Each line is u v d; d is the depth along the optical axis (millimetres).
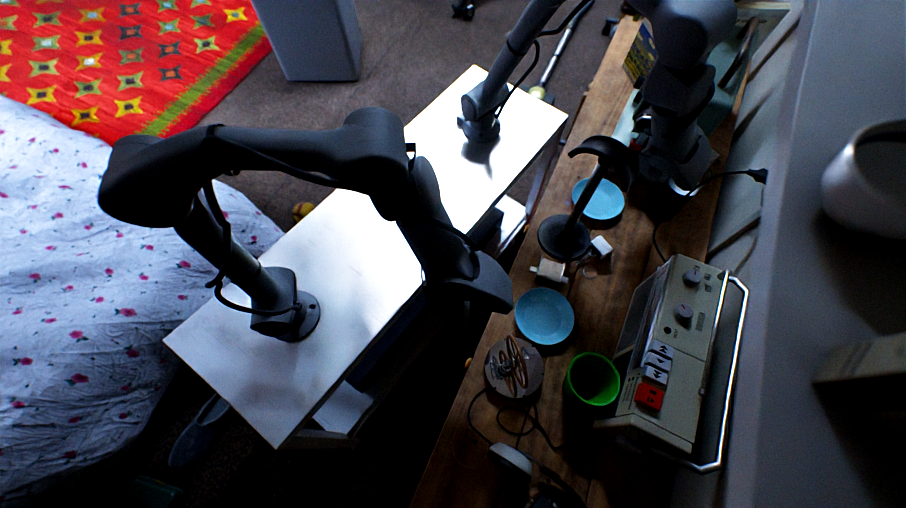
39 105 1960
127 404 1167
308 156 379
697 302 636
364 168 377
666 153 698
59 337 1071
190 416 1374
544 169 1258
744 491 202
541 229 886
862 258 254
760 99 1002
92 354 1081
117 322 1112
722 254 836
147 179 362
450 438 700
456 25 2323
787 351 227
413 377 1437
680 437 552
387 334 1183
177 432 1353
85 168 1330
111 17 2246
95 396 1094
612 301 820
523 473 617
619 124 981
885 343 201
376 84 2100
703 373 571
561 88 2111
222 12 2308
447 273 522
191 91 2037
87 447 1097
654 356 584
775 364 224
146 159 358
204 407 1331
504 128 1055
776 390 218
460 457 688
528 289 828
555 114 1080
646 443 578
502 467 621
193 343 789
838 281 247
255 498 1273
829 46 338
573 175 963
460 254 520
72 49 2128
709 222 909
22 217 1251
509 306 557
